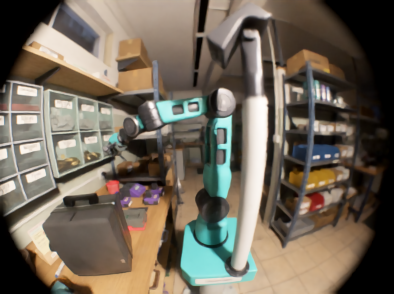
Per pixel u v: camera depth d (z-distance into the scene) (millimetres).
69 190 608
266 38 1463
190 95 4533
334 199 1071
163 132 1332
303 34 1139
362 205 942
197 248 447
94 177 850
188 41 1676
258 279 832
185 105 370
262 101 227
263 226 1532
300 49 1524
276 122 1269
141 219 571
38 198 387
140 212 627
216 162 434
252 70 223
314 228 1133
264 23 178
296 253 993
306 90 920
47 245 288
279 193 1394
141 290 281
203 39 1554
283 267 883
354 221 1028
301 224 1263
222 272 336
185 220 1808
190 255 415
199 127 4776
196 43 1651
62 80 467
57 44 407
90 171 830
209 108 380
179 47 1829
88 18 633
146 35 1426
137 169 1252
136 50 1111
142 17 1067
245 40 212
